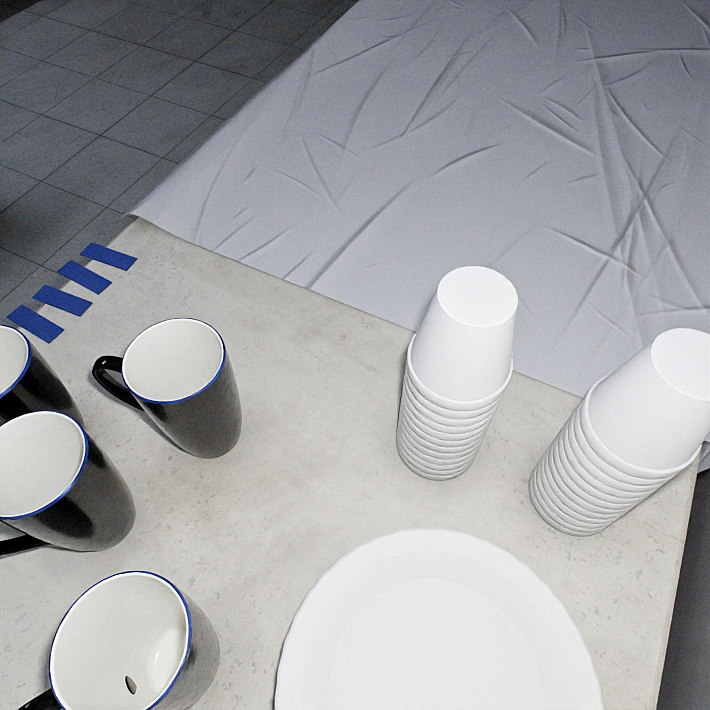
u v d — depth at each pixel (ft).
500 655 1.322
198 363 1.710
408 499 1.735
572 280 2.241
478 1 3.619
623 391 1.181
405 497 1.739
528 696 1.274
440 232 2.400
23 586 1.592
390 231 2.404
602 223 2.429
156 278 2.262
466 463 1.700
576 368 2.001
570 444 1.399
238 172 2.624
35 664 1.481
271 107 2.886
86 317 2.149
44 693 1.091
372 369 2.010
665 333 1.133
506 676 1.297
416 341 1.353
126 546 1.655
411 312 2.149
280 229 2.412
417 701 1.269
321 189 2.561
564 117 2.881
